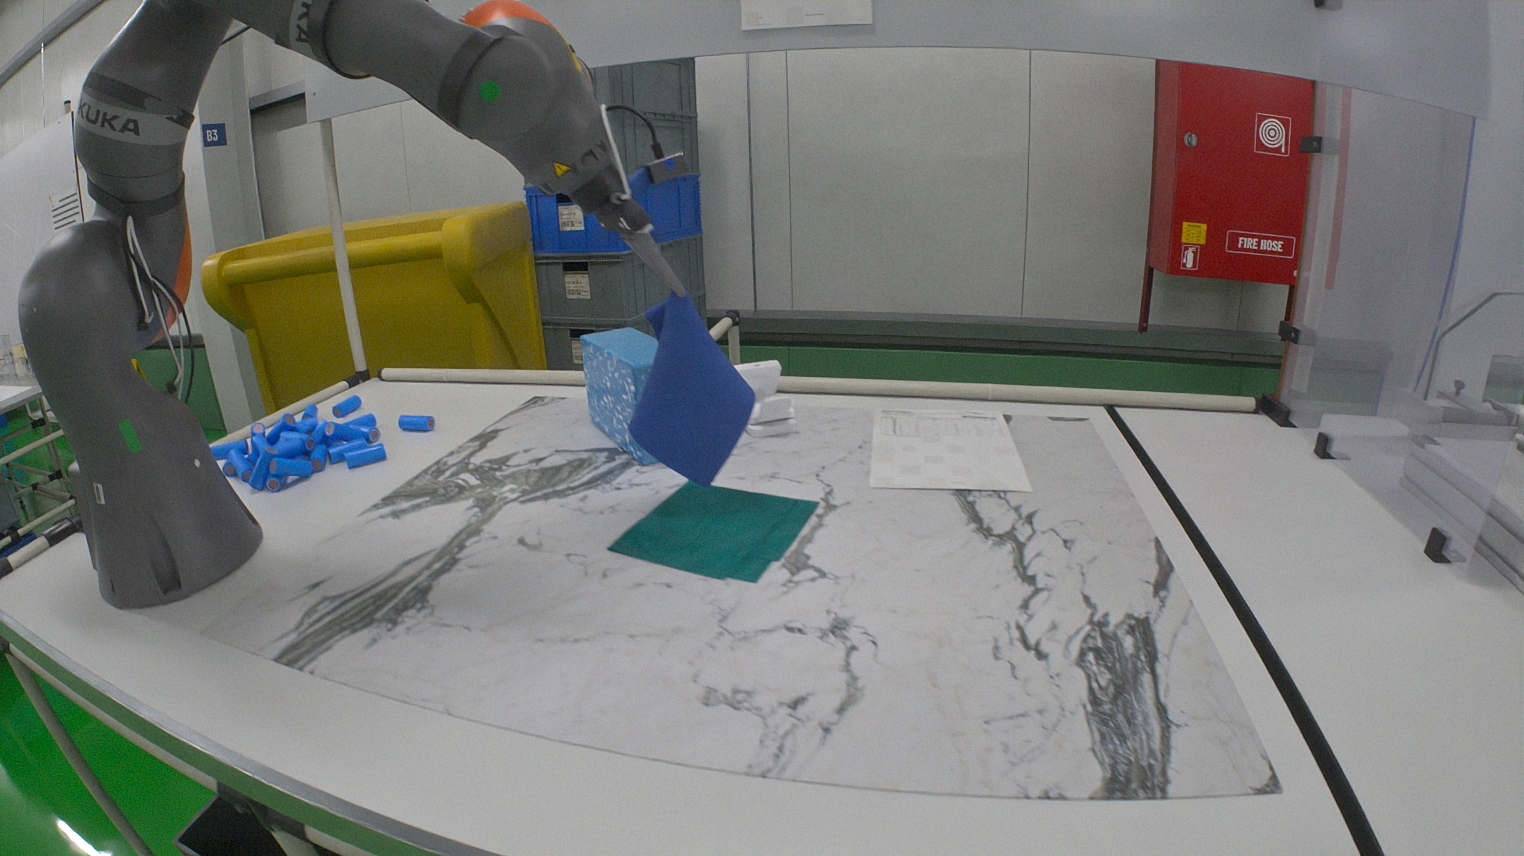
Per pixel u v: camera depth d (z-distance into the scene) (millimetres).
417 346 1765
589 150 625
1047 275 2774
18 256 1948
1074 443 1001
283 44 504
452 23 497
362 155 3122
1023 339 2736
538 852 388
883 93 2630
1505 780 330
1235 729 452
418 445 1060
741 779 455
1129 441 1039
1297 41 854
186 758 443
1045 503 827
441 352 1782
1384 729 419
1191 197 2148
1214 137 2055
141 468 590
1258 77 1941
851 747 479
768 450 1008
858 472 930
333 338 1717
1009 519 794
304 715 484
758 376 1114
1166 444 993
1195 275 2241
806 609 645
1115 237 2660
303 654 554
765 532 777
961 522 793
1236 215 2133
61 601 579
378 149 3095
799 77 2664
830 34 1005
